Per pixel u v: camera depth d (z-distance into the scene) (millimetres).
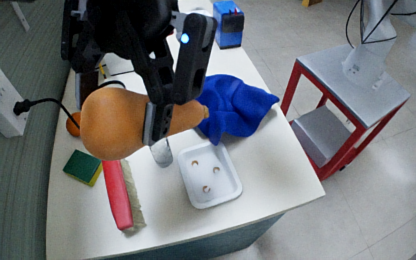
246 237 674
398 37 2464
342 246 1037
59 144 478
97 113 159
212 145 464
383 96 715
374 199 1182
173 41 714
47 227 367
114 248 358
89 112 160
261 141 493
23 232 314
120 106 167
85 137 162
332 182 1252
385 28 558
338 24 2441
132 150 183
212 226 389
